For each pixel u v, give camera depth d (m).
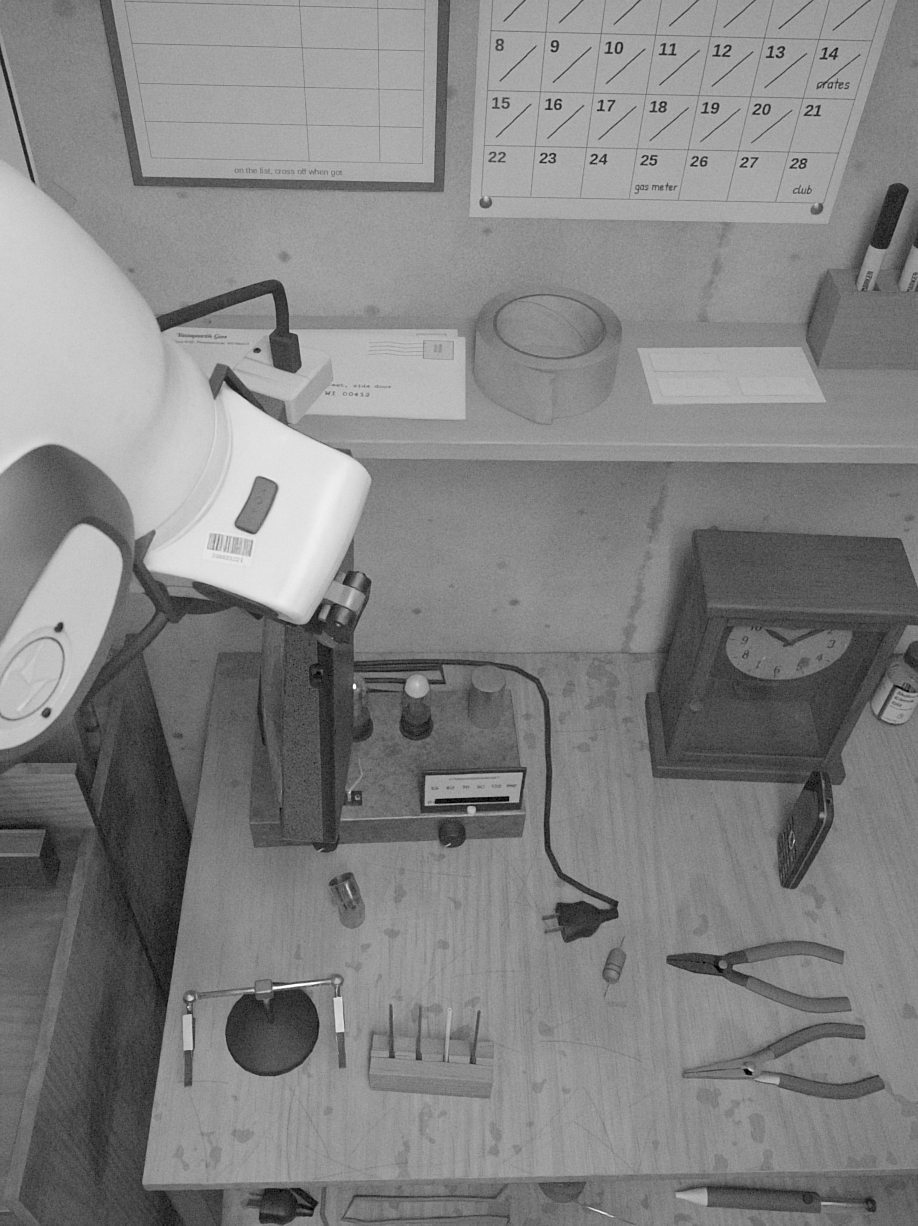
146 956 1.228
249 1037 0.937
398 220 0.860
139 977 1.195
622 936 1.026
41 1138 0.871
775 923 1.040
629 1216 1.198
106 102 0.787
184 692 1.291
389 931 1.021
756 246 0.885
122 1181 1.125
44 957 0.972
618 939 1.024
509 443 0.822
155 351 0.348
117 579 0.343
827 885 1.068
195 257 0.878
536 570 1.156
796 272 0.904
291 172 0.823
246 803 1.105
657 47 0.768
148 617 1.193
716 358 0.898
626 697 1.211
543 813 1.110
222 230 0.862
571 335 0.889
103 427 0.332
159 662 1.249
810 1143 0.911
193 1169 0.882
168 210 0.848
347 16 0.744
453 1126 0.910
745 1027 0.973
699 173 0.837
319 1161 0.889
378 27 0.749
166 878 1.331
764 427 0.843
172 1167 0.882
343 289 0.903
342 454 0.410
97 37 0.754
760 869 1.077
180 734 1.352
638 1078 0.941
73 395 0.316
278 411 0.490
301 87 0.777
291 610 0.399
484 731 1.119
